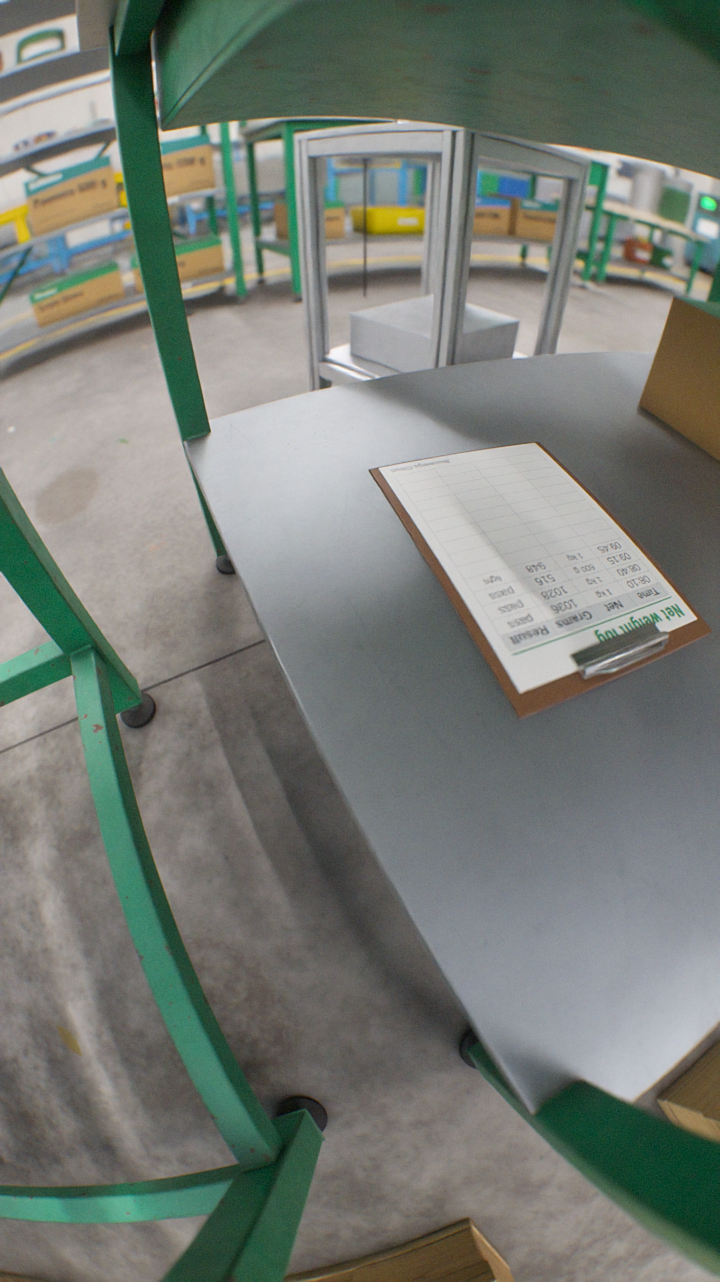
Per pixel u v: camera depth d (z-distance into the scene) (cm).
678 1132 9.6
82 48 15.1
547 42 8.0
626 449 56.5
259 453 53.3
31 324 150.4
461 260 59.9
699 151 18.4
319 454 53.0
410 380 65.6
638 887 26.1
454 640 37.7
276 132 114.7
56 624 42.1
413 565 42.5
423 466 50.8
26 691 46.4
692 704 34.1
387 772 31.4
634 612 39.0
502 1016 22.0
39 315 137.5
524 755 32.0
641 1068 18.8
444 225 55.0
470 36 8.8
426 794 30.5
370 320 86.8
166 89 20.2
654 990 21.9
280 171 359.5
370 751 32.3
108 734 40.9
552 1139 15.5
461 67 13.5
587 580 41.1
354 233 175.3
